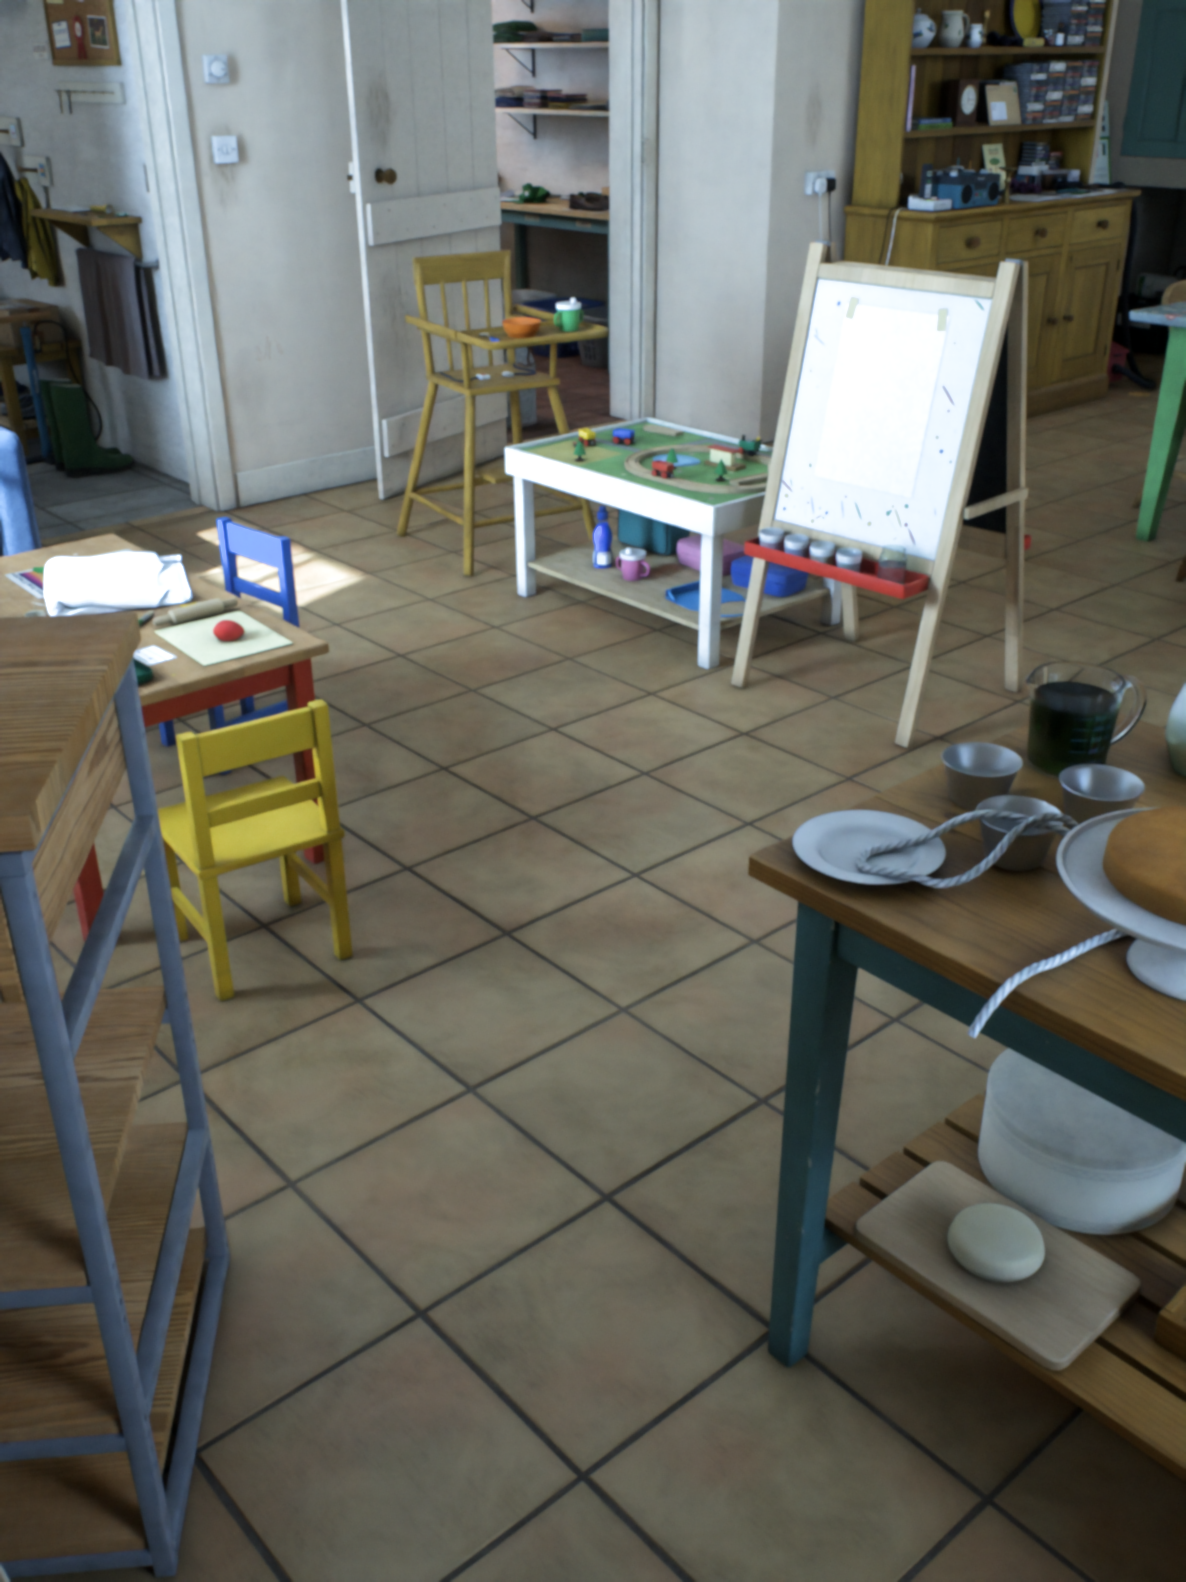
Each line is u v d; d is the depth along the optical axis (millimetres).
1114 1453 1805
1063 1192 1818
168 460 6004
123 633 1597
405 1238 2142
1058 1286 1734
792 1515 1733
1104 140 7801
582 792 3422
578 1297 2038
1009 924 1474
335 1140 2336
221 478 5492
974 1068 2487
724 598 4268
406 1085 2458
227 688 2848
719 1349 1955
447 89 5392
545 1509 1743
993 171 6673
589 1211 2191
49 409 5969
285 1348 1962
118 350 5847
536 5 8065
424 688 3988
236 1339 1976
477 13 5432
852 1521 1725
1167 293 5124
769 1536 1709
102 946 1493
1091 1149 1793
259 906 2978
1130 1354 1666
